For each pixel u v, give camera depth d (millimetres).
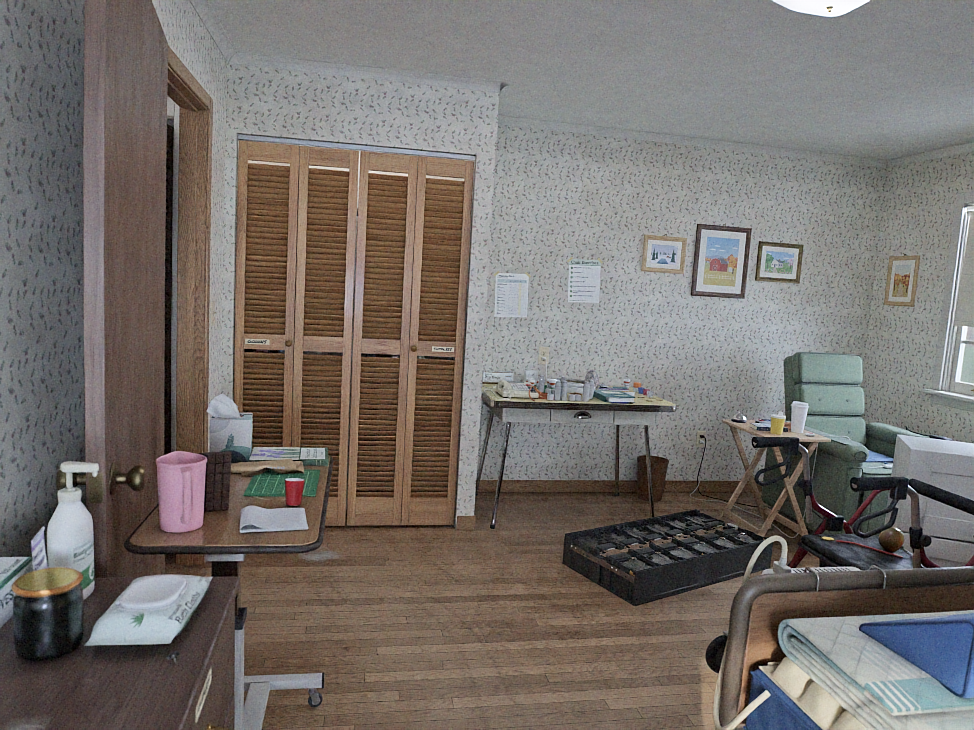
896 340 4662
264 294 3519
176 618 1022
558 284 4467
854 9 2365
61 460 1581
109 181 1284
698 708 2274
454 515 3877
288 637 2570
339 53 3208
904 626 1226
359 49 3136
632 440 4703
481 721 2143
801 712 1279
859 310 4899
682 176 4526
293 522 1537
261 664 2379
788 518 4192
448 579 3168
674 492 4790
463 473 3785
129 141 1472
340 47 3122
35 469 1449
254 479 1845
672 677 2454
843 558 2120
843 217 4781
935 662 1159
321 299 3560
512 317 4439
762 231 4681
